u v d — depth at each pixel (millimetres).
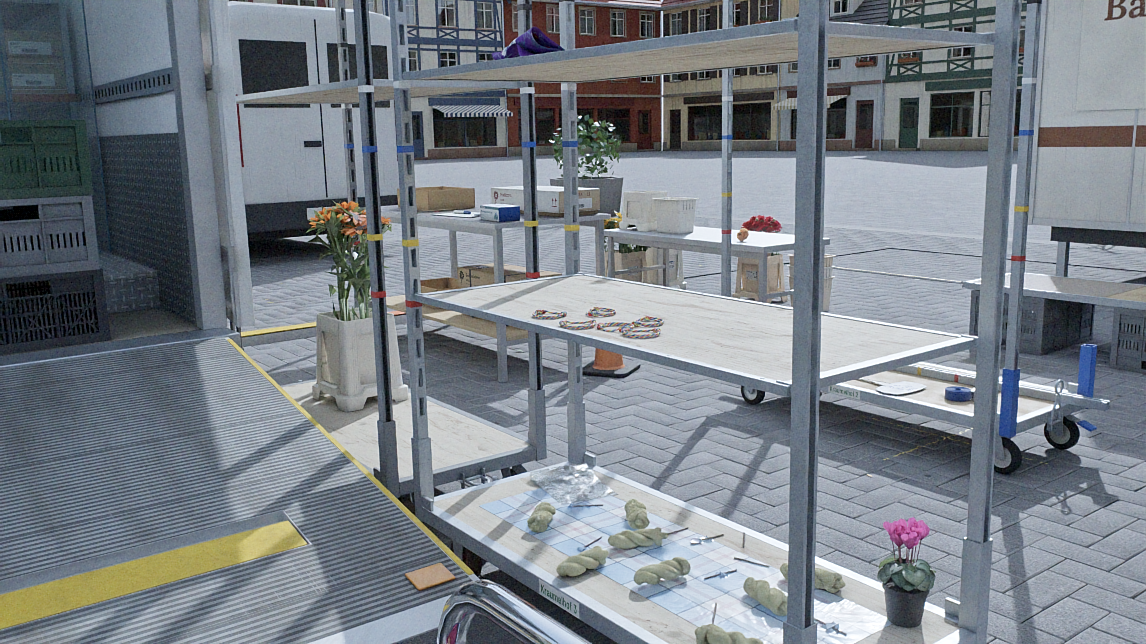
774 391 1563
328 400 3731
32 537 1888
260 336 5833
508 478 2834
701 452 3655
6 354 2797
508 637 2341
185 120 2975
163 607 1719
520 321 2138
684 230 6451
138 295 3491
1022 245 3130
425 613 1770
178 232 3220
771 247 5682
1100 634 2294
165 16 3034
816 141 1461
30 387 2523
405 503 2891
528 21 2902
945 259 8779
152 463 2200
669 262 7366
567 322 2093
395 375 3688
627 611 2033
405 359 5304
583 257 9505
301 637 1673
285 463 2251
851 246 9902
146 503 2038
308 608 1750
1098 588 2518
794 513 1555
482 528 2480
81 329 2915
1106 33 6516
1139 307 4654
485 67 2119
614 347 1882
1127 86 6454
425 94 3324
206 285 3080
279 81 9281
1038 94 6928
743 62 2113
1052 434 3609
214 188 3054
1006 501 3127
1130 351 4694
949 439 3743
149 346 2880
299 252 10485
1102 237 6816
